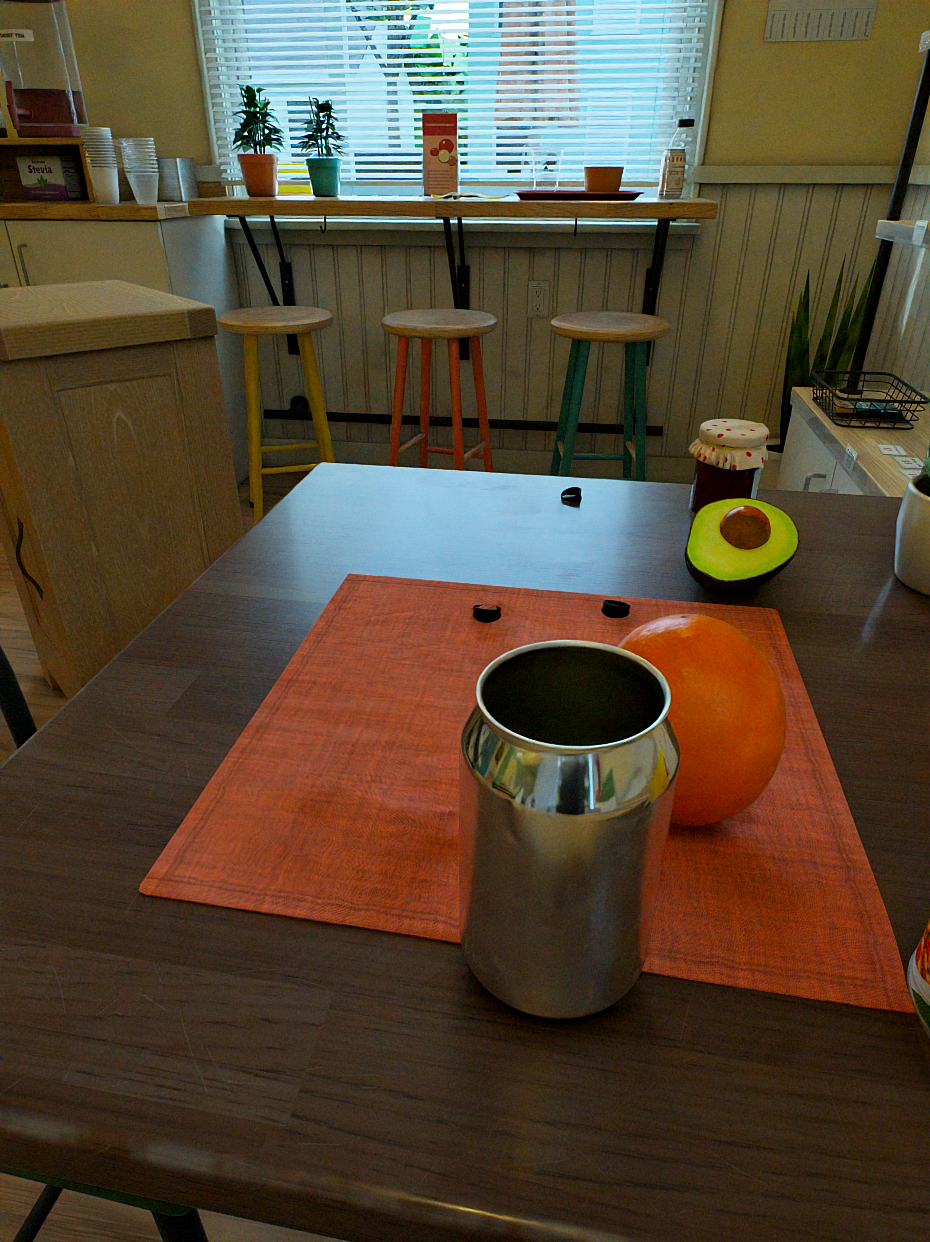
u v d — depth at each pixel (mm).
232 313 2295
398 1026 262
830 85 2216
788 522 539
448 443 2897
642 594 528
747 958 283
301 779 366
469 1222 215
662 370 2658
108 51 2445
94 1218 860
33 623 1634
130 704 419
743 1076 247
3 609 2052
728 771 298
